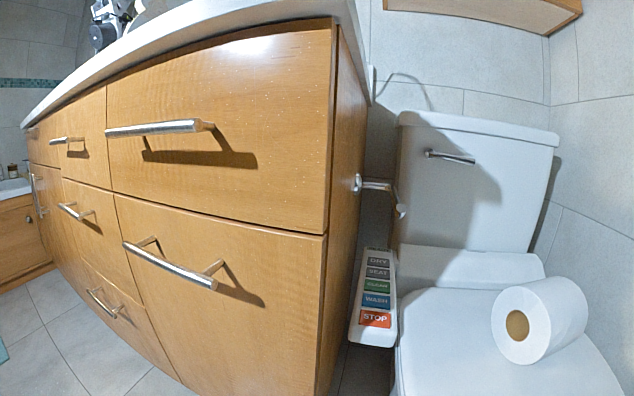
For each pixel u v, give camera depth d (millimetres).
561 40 365
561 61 388
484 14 448
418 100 602
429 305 326
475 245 456
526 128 360
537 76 469
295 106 168
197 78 186
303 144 173
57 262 611
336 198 223
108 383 370
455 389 173
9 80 587
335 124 183
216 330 266
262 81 171
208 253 230
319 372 261
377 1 557
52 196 428
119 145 244
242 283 225
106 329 559
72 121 290
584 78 313
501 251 440
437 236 478
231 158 194
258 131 181
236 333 254
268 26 158
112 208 283
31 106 814
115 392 354
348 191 322
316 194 180
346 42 197
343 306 523
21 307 420
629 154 205
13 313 367
